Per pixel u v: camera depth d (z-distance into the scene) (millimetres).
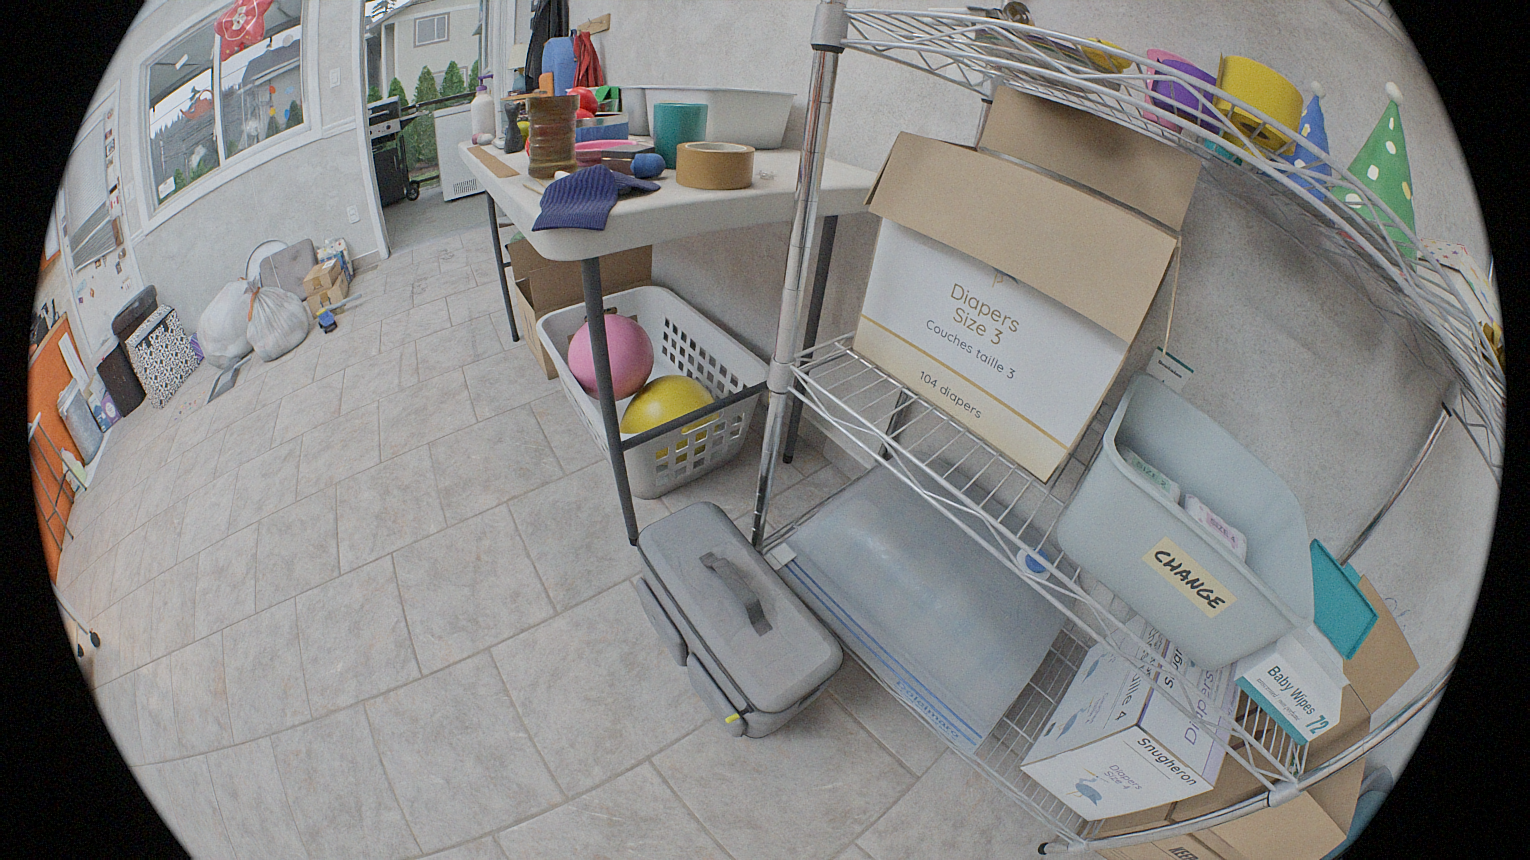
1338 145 146
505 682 644
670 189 501
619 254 1258
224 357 1097
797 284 479
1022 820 485
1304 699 129
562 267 1155
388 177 2909
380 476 943
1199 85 132
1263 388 361
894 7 576
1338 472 257
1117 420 318
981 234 367
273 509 747
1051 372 383
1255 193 292
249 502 725
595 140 667
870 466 1088
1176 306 449
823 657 528
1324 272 236
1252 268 334
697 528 673
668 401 995
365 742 441
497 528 908
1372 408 195
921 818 519
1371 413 197
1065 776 408
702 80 1033
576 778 534
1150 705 323
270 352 1193
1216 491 343
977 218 368
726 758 608
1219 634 216
